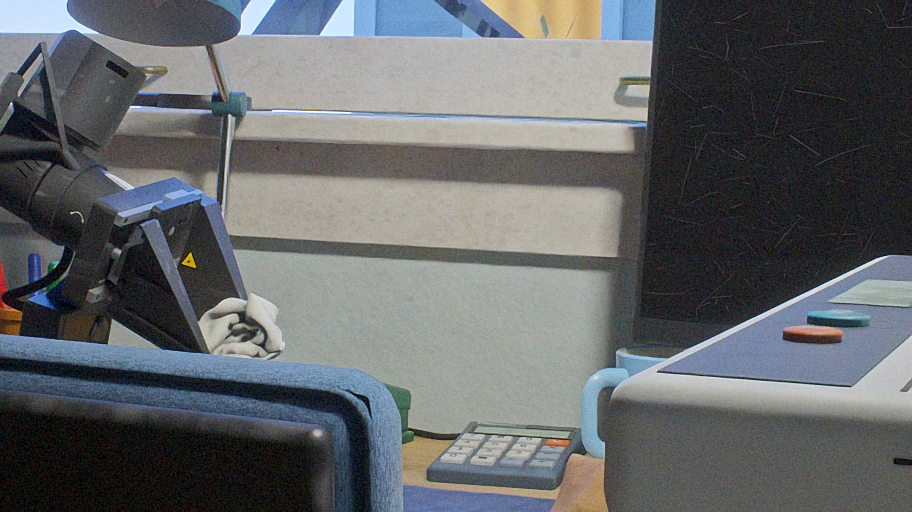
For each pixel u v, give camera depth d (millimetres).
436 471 1361
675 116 1374
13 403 860
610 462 394
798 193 1326
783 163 1332
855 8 1310
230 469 815
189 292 1239
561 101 1633
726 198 1353
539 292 1546
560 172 1518
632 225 1500
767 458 380
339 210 1589
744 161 1347
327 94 1711
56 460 853
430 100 1676
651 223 1381
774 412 381
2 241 1728
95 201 1161
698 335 1360
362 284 1602
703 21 1366
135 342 1684
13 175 1208
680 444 387
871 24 1303
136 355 868
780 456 379
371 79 1695
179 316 1173
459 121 1509
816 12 1324
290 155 1602
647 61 1604
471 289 1567
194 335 1165
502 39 1649
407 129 1524
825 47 1320
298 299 1624
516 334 1555
